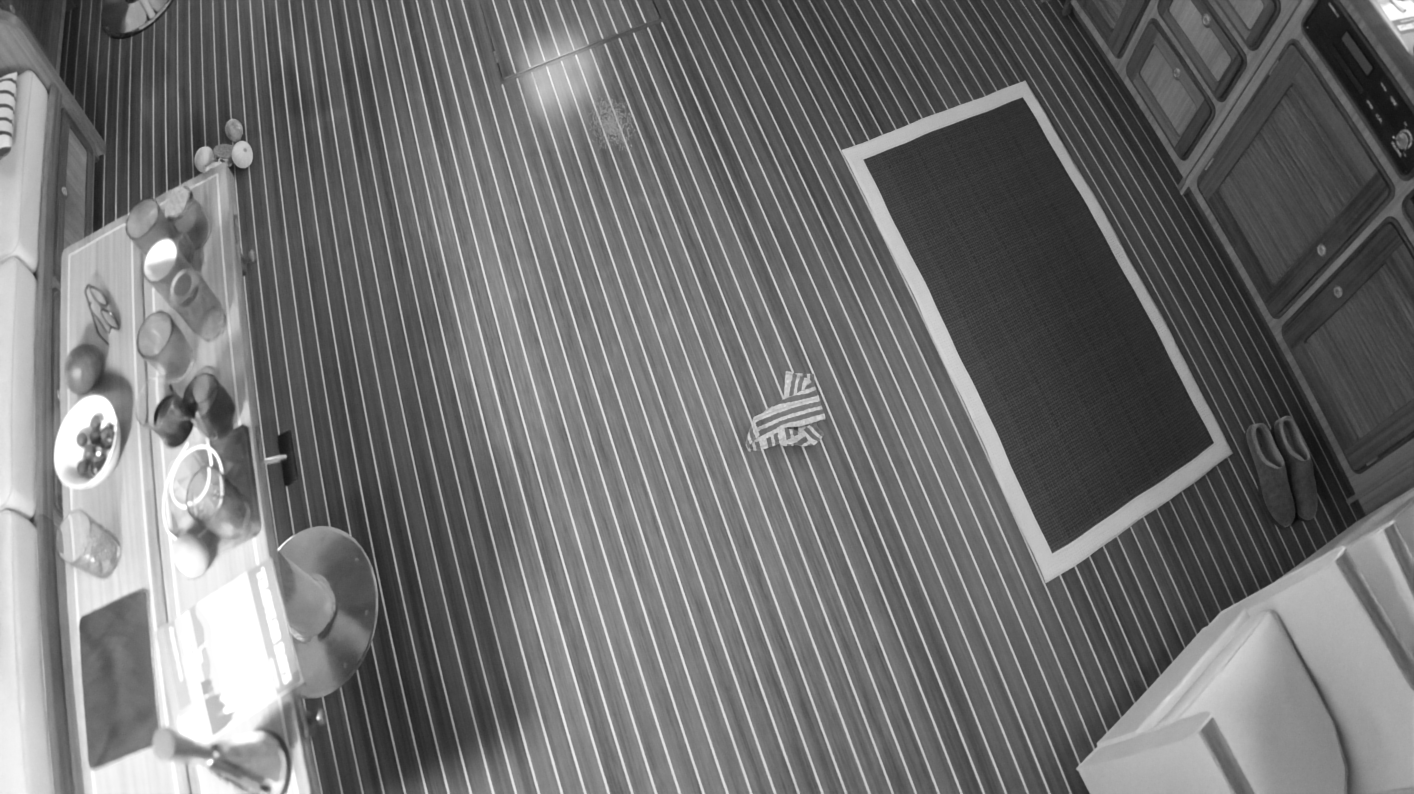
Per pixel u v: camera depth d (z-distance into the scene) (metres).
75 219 2.176
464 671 1.915
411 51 2.621
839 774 1.853
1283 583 1.624
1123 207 2.467
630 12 2.694
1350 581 1.406
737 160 2.475
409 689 1.893
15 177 1.933
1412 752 1.315
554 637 1.953
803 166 2.474
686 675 1.930
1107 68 2.689
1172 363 2.263
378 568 1.997
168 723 1.142
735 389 2.201
